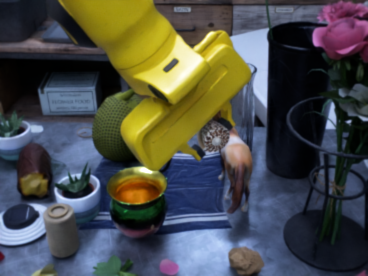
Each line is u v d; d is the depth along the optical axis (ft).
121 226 2.716
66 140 3.801
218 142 2.250
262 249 2.782
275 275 2.621
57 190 2.943
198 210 3.066
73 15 1.775
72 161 3.554
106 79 9.765
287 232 2.869
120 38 1.780
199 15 7.277
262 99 5.362
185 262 2.702
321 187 3.263
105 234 2.899
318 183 3.301
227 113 2.265
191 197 3.178
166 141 2.111
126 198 2.977
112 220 2.765
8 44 7.701
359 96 2.174
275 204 3.116
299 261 2.705
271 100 3.115
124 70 1.894
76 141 3.787
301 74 2.867
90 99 8.614
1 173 3.440
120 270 2.589
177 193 3.216
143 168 2.886
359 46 2.030
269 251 2.769
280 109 3.071
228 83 2.169
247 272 2.581
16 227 2.851
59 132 3.905
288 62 2.863
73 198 2.929
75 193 2.956
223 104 2.197
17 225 2.844
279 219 2.996
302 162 3.248
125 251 2.779
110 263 2.606
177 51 1.866
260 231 2.906
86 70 9.689
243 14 7.226
